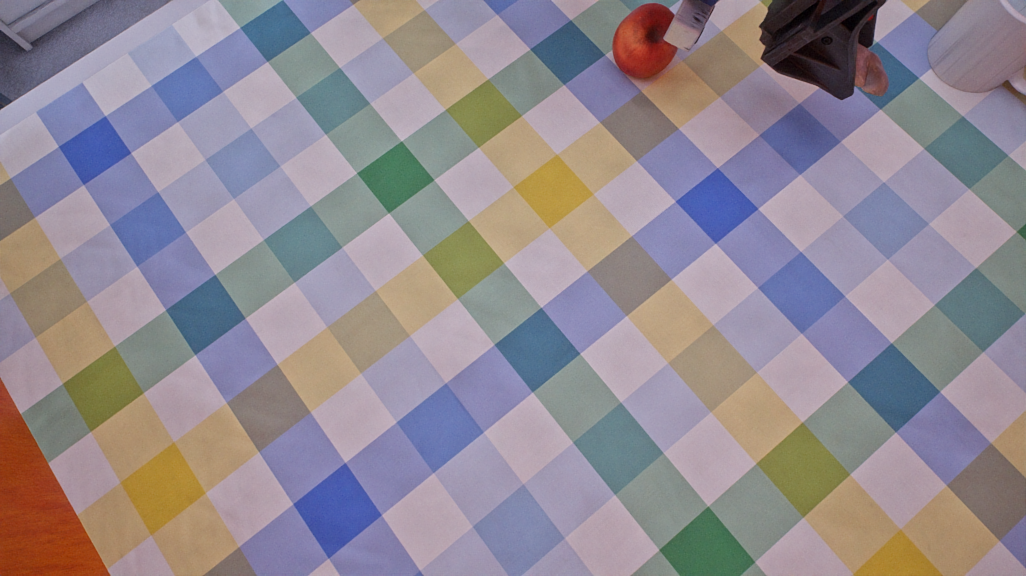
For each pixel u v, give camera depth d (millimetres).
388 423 540
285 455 536
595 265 571
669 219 580
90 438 546
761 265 565
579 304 561
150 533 523
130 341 568
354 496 525
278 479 531
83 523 527
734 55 623
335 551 514
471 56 634
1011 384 529
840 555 499
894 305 551
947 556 496
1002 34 534
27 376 563
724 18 635
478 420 537
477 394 543
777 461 519
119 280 584
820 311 552
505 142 607
